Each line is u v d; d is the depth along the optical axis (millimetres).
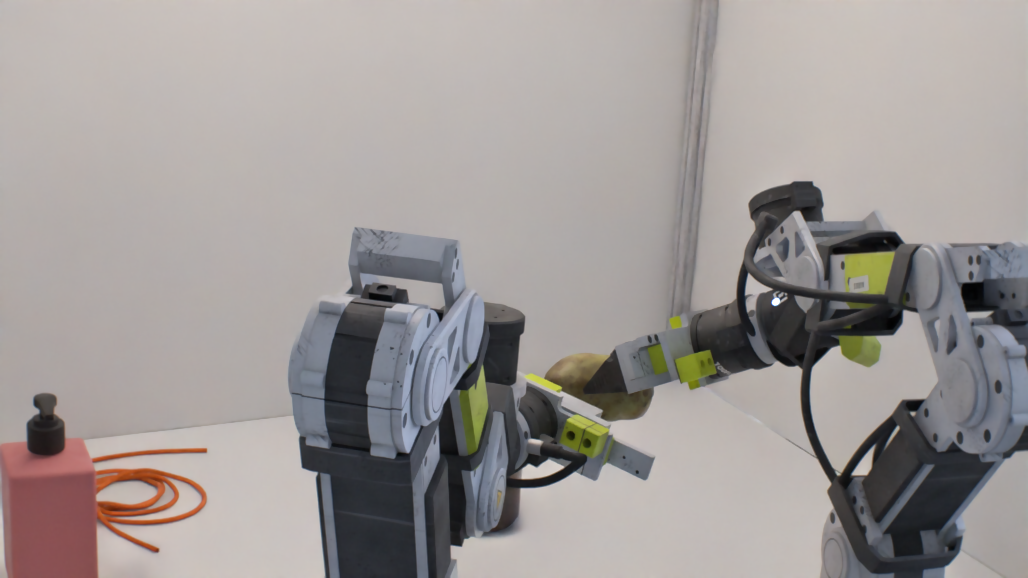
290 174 1952
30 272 1847
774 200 1464
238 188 1929
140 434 1955
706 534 1809
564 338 2183
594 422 1392
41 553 1557
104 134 1841
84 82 1814
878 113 1872
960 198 1768
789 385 2056
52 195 1834
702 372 1440
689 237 2205
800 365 1469
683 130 2173
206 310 1953
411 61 1979
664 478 1938
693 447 2027
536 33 2041
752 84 2072
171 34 1843
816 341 1354
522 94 2056
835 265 1338
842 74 1921
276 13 1890
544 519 1820
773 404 2087
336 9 1920
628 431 2061
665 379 1473
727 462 1992
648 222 2189
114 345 1915
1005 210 1711
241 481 1857
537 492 1882
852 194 1923
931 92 1793
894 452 1245
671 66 2138
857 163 1911
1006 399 1116
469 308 1076
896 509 1257
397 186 2017
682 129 2172
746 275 1442
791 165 2018
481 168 2060
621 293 2202
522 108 2062
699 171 2177
